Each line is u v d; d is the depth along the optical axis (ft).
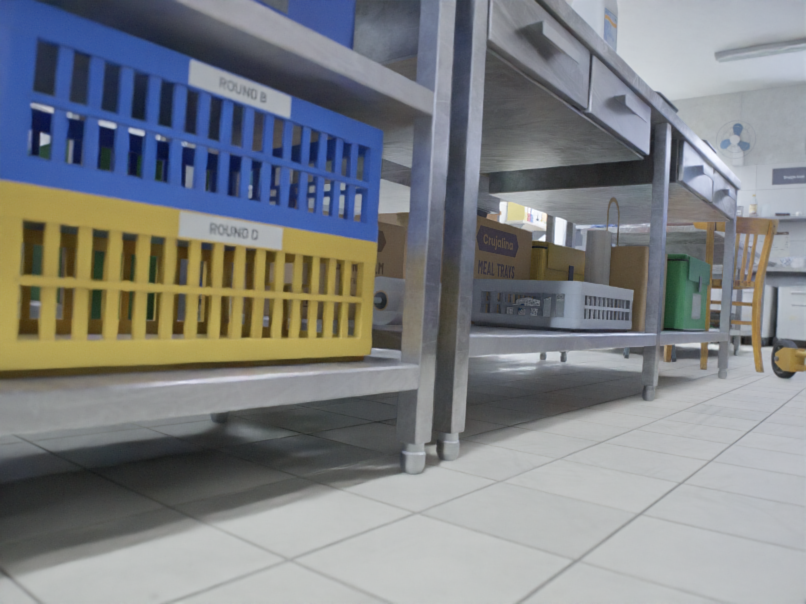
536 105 4.381
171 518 2.221
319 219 2.679
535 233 27.445
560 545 2.184
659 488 2.978
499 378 7.412
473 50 3.265
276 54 2.307
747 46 20.183
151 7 1.952
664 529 2.395
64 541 1.943
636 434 4.335
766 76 22.543
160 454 3.086
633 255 6.650
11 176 1.725
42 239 2.922
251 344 2.427
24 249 2.869
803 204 22.878
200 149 2.224
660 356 13.340
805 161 22.866
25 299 2.884
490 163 6.249
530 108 4.455
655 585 1.881
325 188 8.207
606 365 10.177
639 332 6.152
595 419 4.878
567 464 3.374
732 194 8.122
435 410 3.338
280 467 2.997
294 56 2.318
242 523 2.223
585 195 7.623
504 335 3.683
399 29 3.725
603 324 5.250
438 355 3.337
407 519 2.374
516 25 3.613
